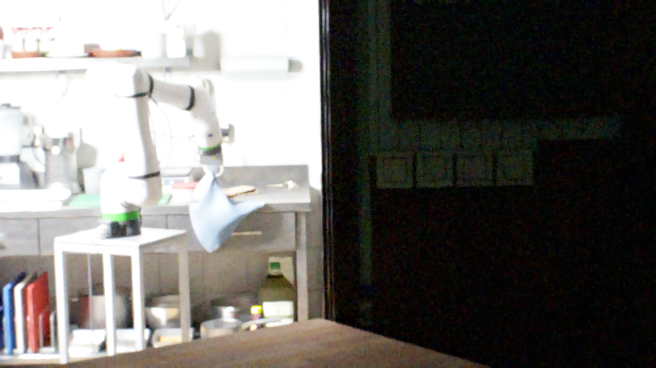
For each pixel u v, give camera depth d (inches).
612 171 118.27
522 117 115.02
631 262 119.27
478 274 119.02
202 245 217.78
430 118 116.55
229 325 228.34
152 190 190.61
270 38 239.27
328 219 118.02
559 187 118.31
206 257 243.62
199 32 238.85
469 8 115.85
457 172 117.53
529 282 119.23
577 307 119.62
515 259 118.95
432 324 119.43
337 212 117.43
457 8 115.82
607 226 118.84
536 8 116.01
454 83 116.57
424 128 117.36
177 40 229.76
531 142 117.77
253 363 101.43
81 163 240.99
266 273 244.27
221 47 239.27
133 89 187.95
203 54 239.32
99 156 240.94
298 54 239.79
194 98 203.23
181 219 217.19
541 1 115.95
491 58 116.41
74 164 232.95
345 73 116.03
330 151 116.83
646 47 115.84
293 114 241.01
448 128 117.42
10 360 219.61
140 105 188.68
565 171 118.16
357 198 117.44
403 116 116.47
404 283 118.93
